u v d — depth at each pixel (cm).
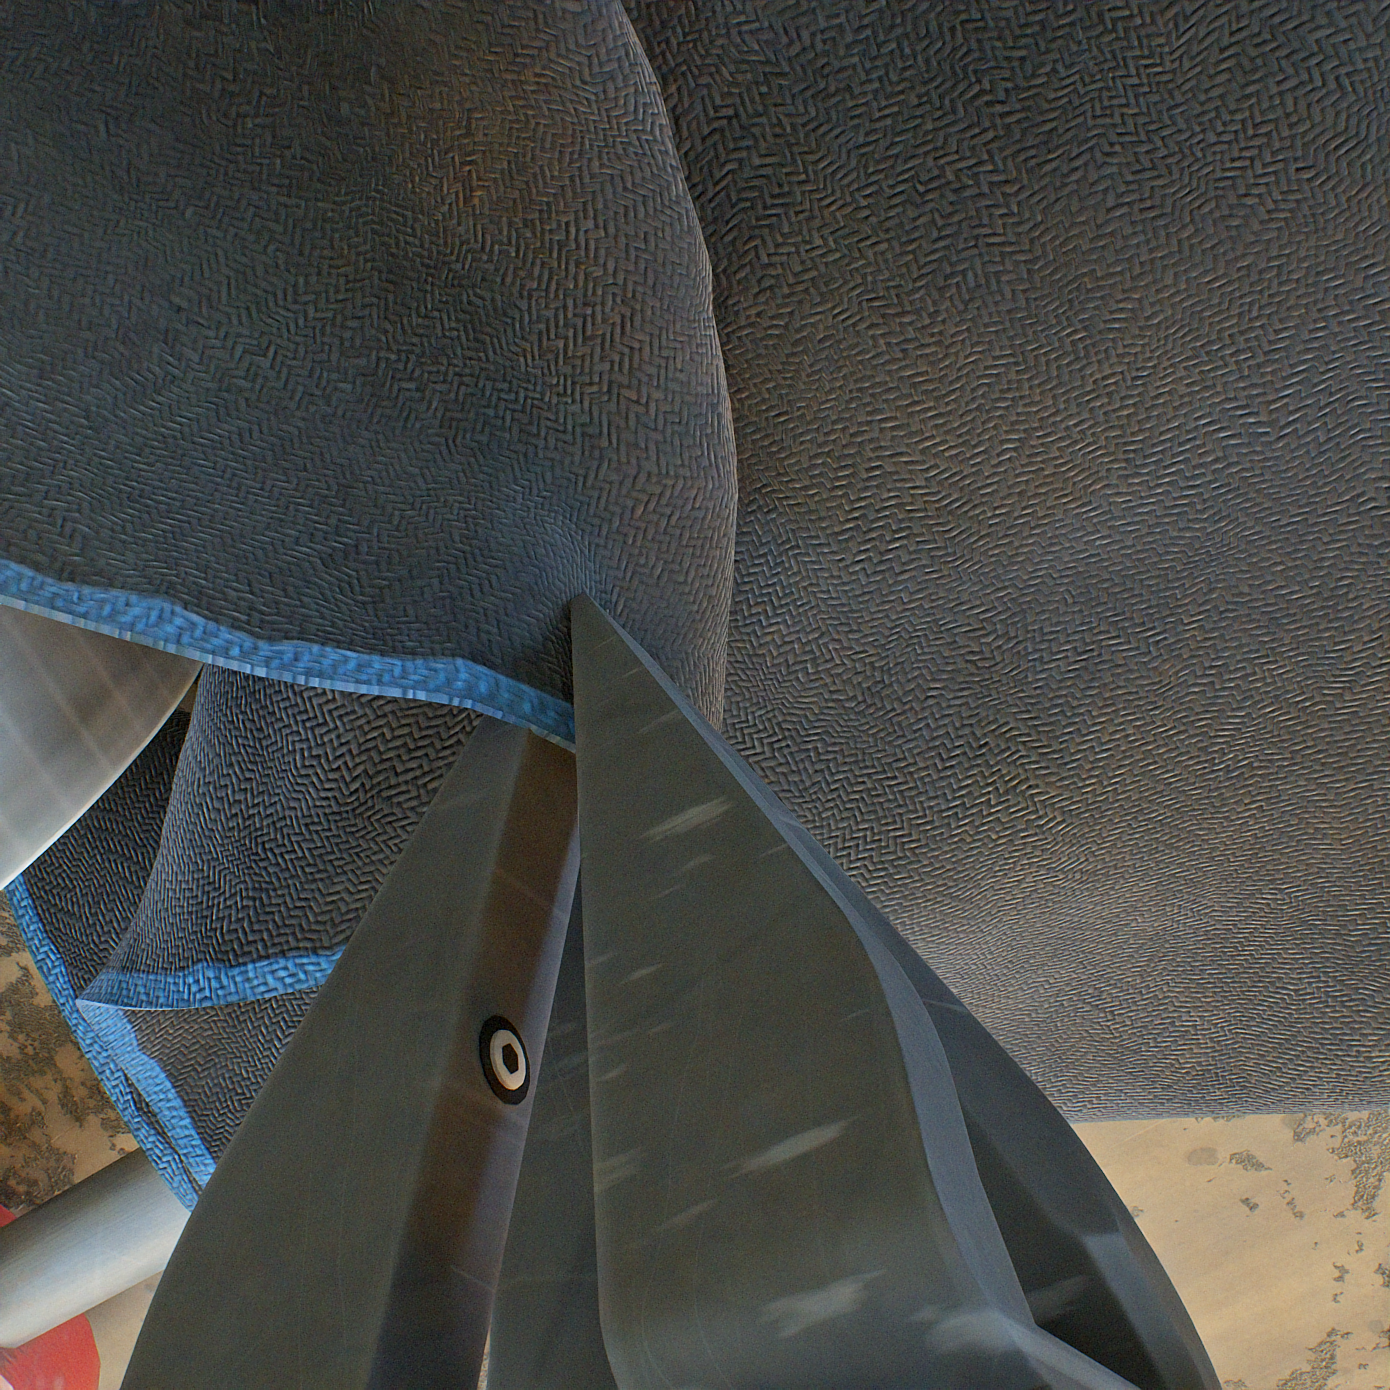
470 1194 11.3
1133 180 14.7
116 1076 24.0
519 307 15.6
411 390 15.9
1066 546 17.1
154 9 15.9
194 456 15.3
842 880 14.1
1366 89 14.1
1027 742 18.5
